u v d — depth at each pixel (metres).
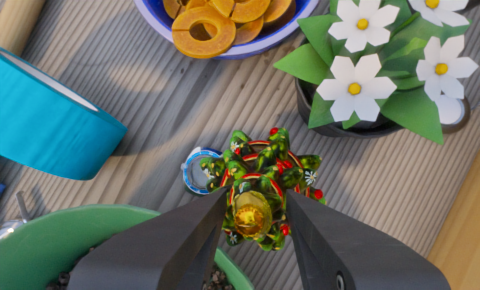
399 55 0.214
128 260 0.073
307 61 0.217
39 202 0.312
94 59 0.328
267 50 0.322
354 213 0.299
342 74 0.172
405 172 0.301
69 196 0.311
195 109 0.317
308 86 0.238
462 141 0.303
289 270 0.295
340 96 0.175
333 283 0.081
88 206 0.208
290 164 0.194
